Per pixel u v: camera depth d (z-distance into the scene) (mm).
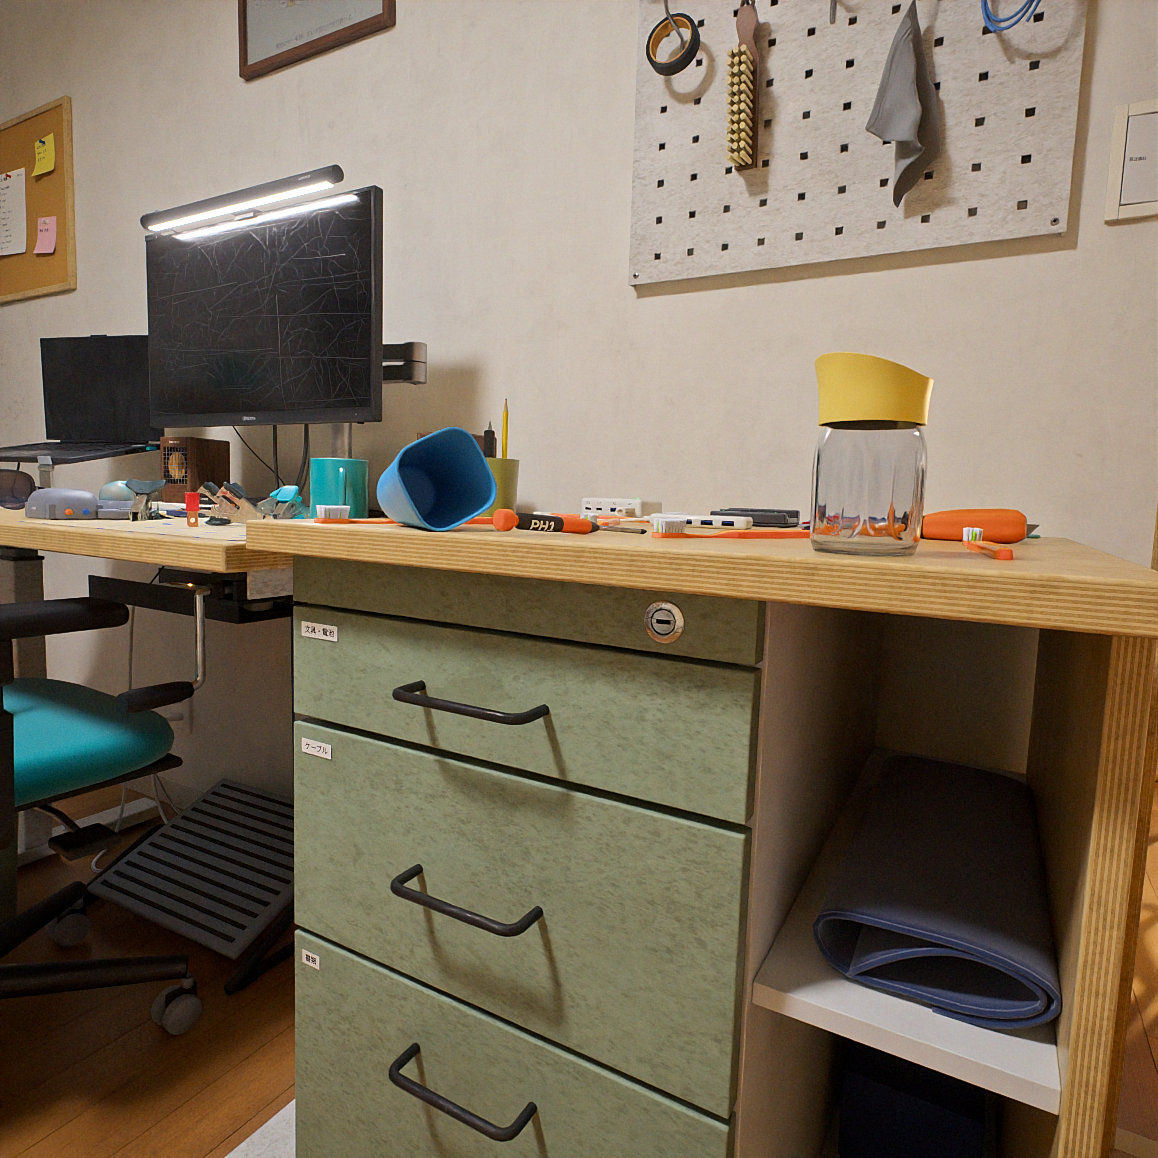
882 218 907
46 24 1810
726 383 1037
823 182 937
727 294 1027
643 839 472
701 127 1009
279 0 1401
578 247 1136
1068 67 806
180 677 1718
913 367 919
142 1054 992
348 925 613
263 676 1572
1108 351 822
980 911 479
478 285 1232
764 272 1001
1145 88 791
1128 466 820
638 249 1067
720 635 438
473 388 1252
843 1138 775
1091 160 818
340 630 595
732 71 925
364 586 578
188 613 1326
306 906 638
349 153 1353
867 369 384
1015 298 861
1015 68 830
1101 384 827
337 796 609
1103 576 319
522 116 1169
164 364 1265
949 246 891
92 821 1580
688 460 1072
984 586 337
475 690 531
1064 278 837
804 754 563
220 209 1123
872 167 908
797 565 378
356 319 1040
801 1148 690
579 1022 506
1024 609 330
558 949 510
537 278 1176
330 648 602
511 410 1217
